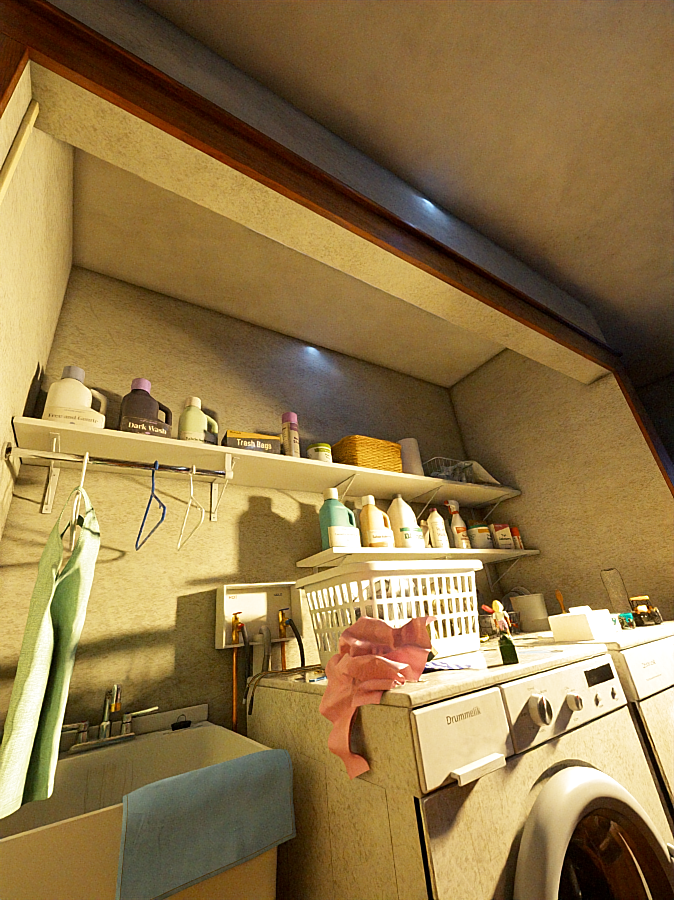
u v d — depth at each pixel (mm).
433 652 934
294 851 832
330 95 1194
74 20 753
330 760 771
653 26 1127
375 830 640
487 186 1503
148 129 817
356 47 1101
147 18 964
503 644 839
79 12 833
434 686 668
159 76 835
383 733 658
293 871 825
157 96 826
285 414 1611
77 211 1427
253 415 1799
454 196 1525
